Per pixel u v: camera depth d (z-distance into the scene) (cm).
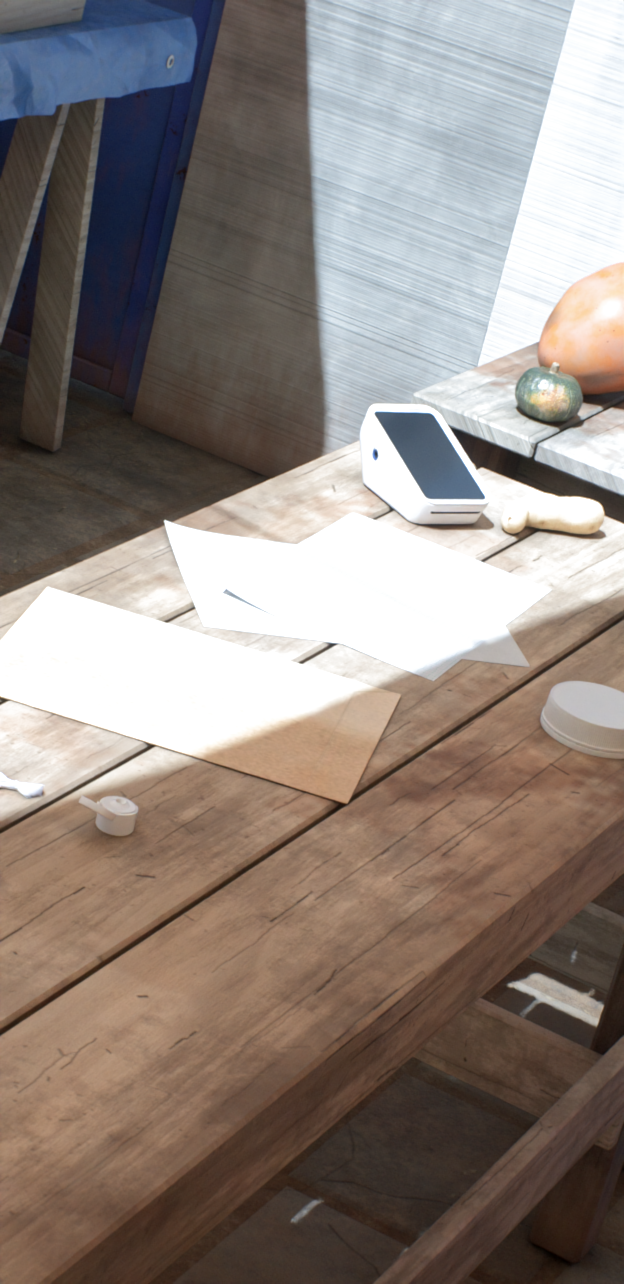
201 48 490.4
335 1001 194.0
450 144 468.7
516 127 462.6
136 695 229.4
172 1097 178.7
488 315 473.5
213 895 203.4
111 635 238.7
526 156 463.1
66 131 458.1
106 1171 169.8
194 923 199.1
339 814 219.4
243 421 499.9
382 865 213.5
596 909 326.2
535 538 283.6
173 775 218.7
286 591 256.2
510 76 460.8
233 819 214.5
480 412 305.5
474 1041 301.3
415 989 199.4
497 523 284.8
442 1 462.8
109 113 503.3
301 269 487.1
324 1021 191.3
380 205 477.3
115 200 507.3
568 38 454.6
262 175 485.9
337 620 252.9
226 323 496.5
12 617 237.9
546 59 457.2
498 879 215.8
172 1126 175.8
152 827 210.3
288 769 223.7
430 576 267.5
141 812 212.1
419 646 252.0
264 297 491.8
